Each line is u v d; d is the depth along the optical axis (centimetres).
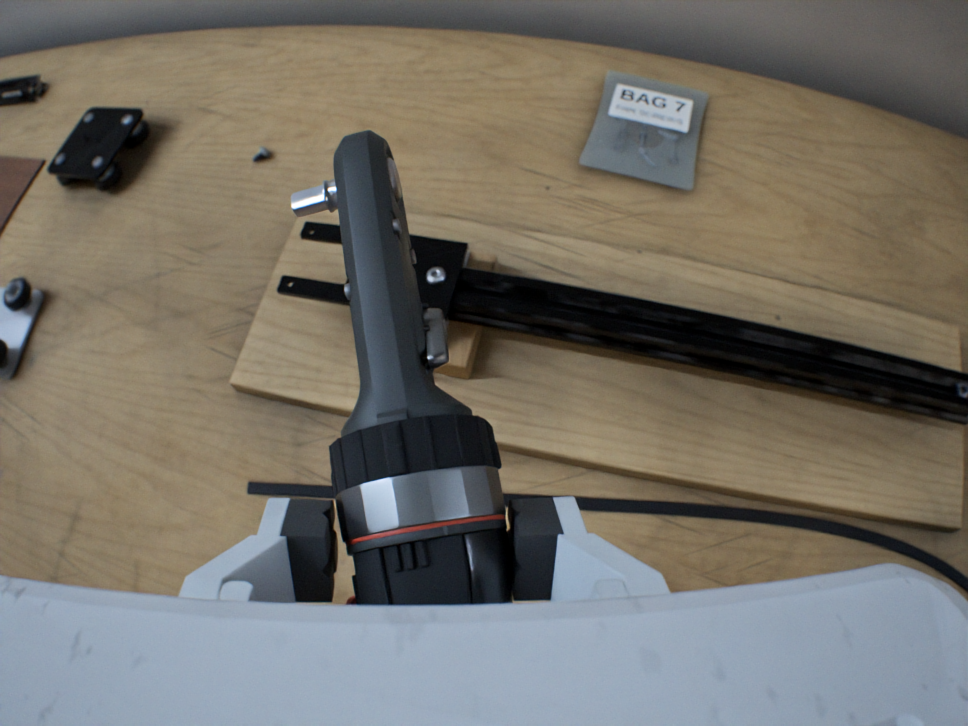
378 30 48.0
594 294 32.1
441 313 16.4
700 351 30.8
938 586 10.5
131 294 40.6
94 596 10.2
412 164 42.1
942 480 30.1
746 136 41.0
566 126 42.3
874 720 8.0
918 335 33.4
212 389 37.3
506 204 40.2
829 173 39.5
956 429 31.1
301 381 35.6
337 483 15.1
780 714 8.5
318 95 45.7
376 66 46.3
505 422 33.8
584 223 39.2
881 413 32.0
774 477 31.4
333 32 48.5
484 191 40.7
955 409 28.4
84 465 36.2
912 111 42.4
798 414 32.5
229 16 51.8
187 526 34.3
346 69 46.5
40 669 8.4
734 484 31.5
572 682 9.3
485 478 14.8
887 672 8.9
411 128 43.4
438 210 40.5
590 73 44.1
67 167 42.7
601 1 43.6
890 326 33.8
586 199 39.9
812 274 36.7
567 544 14.1
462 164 41.7
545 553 14.5
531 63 45.0
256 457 35.5
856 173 39.4
